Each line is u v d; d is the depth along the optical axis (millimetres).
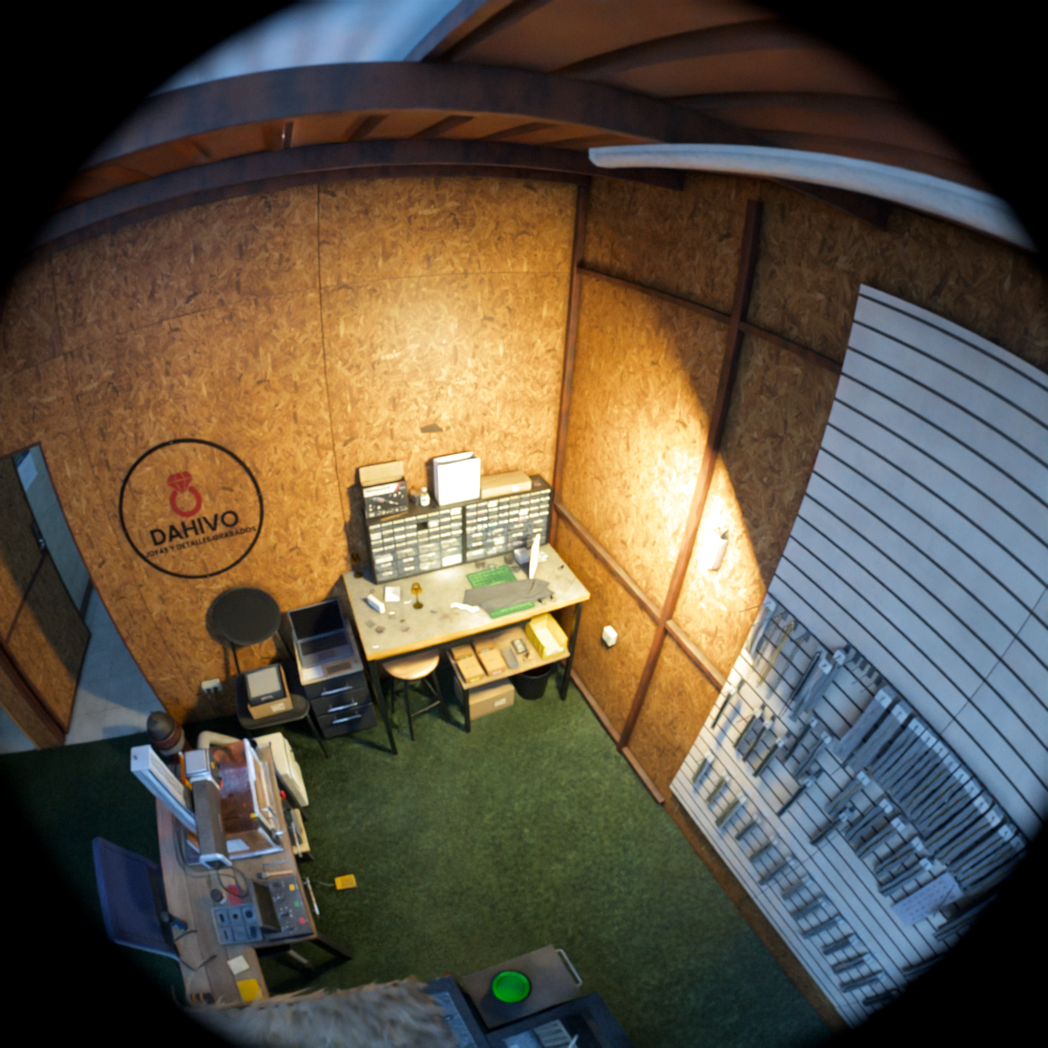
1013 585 831
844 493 1319
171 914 1192
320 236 1745
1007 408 771
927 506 1053
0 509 2034
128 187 822
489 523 2841
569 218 2145
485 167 1797
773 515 1637
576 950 1956
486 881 2262
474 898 2182
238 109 387
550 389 2667
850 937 1299
